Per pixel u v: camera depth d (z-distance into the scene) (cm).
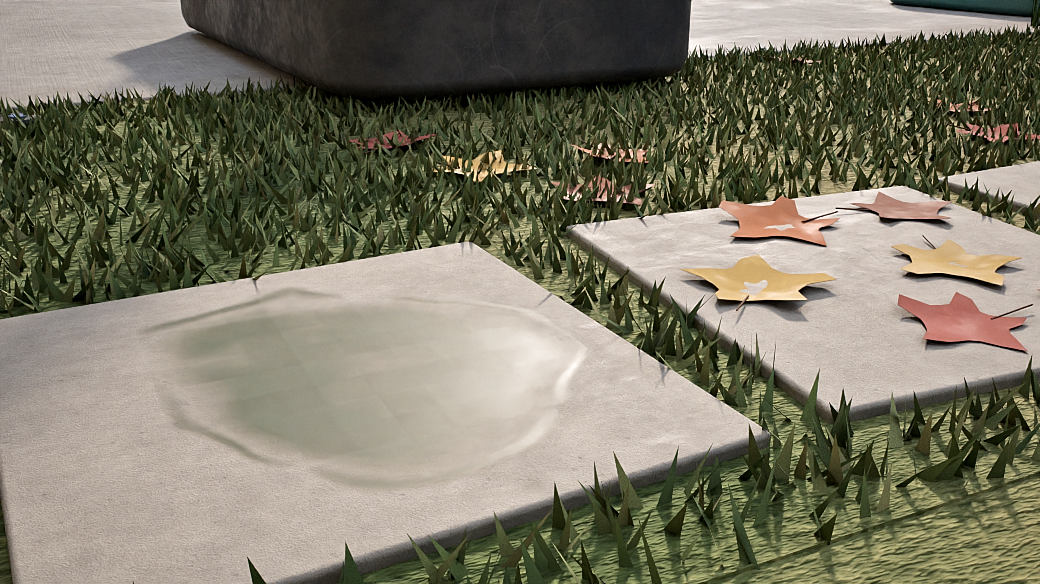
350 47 139.9
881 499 52.6
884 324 73.0
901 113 145.9
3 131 130.2
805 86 163.9
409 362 66.5
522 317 73.7
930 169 115.1
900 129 136.9
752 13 261.5
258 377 64.3
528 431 58.3
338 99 154.0
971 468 56.5
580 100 152.0
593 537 50.3
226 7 181.8
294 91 153.2
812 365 66.6
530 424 59.0
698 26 235.9
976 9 265.7
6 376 64.4
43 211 100.1
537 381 64.0
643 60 156.2
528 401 61.7
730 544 49.8
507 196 103.9
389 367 65.9
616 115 144.3
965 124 135.6
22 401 61.3
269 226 95.1
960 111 137.7
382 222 97.5
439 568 46.7
